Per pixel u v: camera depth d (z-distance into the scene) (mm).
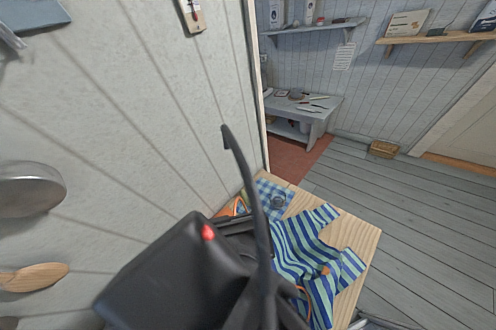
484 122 1149
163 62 255
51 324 309
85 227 277
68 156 220
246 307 61
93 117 222
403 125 1403
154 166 323
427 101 1200
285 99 1765
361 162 1571
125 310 60
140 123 269
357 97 1491
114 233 323
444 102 1146
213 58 315
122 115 245
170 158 343
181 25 251
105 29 194
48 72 177
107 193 279
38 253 244
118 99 233
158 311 64
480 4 825
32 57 166
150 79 252
